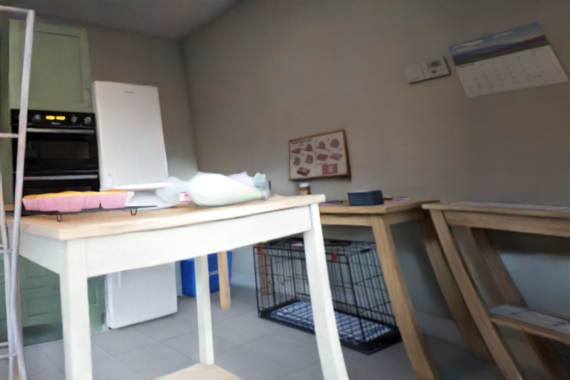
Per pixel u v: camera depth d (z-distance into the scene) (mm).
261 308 2251
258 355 1601
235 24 3021
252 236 732
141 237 620
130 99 2510
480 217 1335
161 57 3589
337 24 2156
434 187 1696
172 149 3386
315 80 2311
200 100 3459
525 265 1489
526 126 1482
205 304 1172
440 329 1678
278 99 2608
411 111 1784
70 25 3228
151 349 1817
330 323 774
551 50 1450
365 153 1989
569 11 1435
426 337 1699
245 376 1427
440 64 1672
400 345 1616
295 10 2450
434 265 1631
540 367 1482
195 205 892
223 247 692
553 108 1440
